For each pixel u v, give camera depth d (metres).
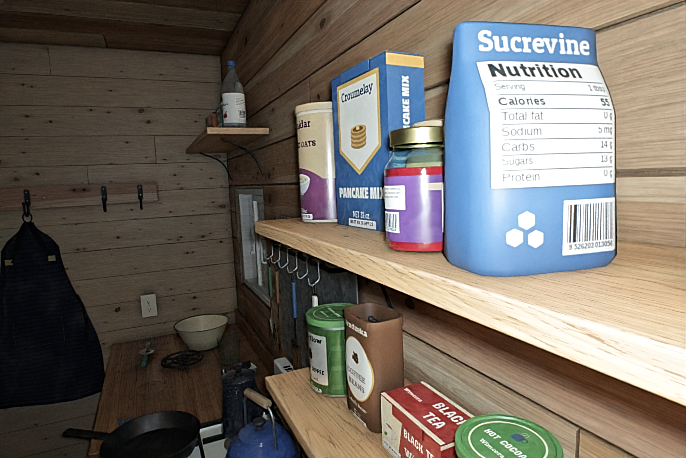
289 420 0.663
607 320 0.185
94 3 1.495
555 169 0.267
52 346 1.936
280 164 1.374
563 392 0.467
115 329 2.090
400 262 0.335
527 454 0.373
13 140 1.848
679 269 0.270
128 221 2.077
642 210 0.374
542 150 0.264
